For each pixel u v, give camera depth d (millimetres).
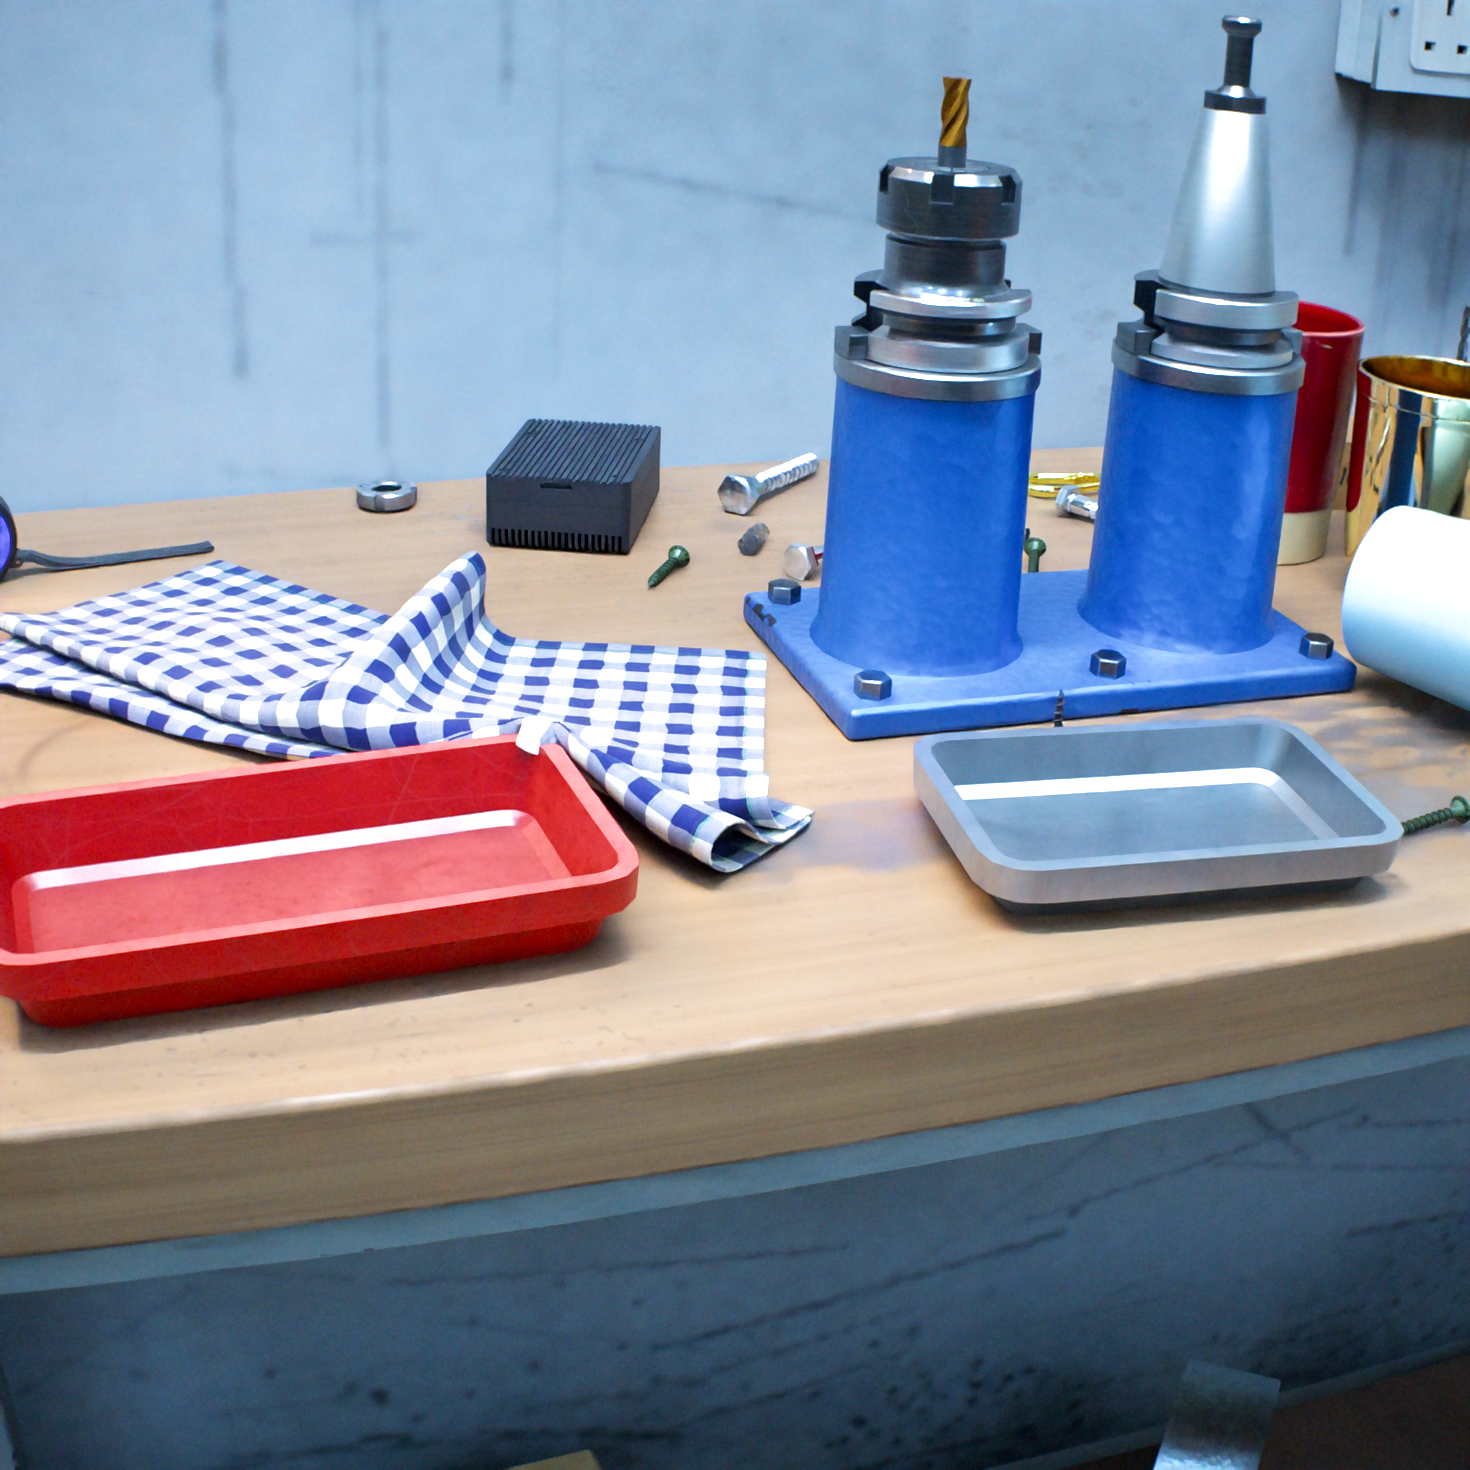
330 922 488
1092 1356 1346
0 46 778
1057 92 938
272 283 863
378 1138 474
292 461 902
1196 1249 1331
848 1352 1266
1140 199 977
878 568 682
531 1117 486
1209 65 955
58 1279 511
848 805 623
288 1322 1115
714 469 952
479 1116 481
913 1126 526
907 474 664
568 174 883
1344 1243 1383
